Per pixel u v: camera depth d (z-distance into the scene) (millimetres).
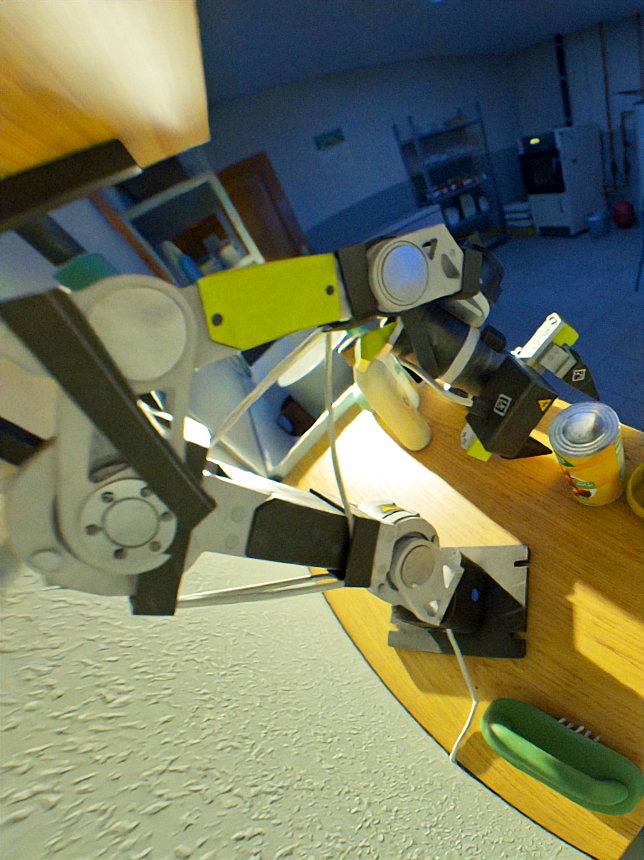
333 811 81
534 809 203
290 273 98
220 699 77
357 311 146
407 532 225
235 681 98
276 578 249
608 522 388
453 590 273
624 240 3273
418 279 176
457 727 248
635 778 202
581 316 2273
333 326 177
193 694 63
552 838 184
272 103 857
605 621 320
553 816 200
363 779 123
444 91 2013
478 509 404
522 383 230
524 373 231
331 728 144
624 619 321
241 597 88
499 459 451
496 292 294
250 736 78
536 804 206
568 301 2433
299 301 108
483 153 2922
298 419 831
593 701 272
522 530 385
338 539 159
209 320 65
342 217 1996
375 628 305
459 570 280
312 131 1265
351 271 133
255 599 96
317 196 1664
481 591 326
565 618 323
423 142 2240
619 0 1299
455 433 487
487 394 245
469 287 222
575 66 2267
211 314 65
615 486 385
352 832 78
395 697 264
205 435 78
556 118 2903
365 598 327
